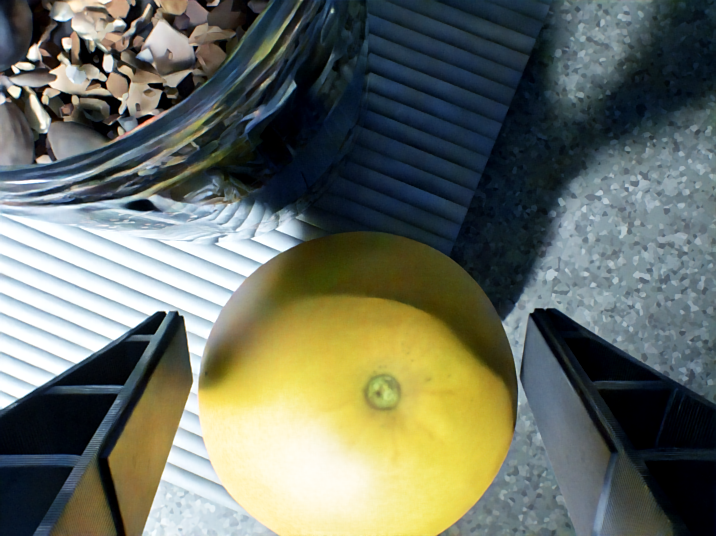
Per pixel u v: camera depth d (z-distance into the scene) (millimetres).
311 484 96
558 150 167
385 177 164
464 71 164
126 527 84
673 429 92
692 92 166
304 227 164
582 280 166
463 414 97
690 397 88
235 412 101
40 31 88
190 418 164
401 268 106
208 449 115
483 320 107
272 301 105
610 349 101
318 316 99
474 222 167
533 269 166
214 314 164
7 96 89
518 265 167
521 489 165
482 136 163
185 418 164
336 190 164
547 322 109
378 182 164
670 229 165
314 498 96
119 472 82
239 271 164
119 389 91
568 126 167
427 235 163
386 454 93
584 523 88
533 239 167
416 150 164
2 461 76
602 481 81
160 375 100
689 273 165
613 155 167
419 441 94
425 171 163
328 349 96
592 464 85
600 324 165
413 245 116
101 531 78
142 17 87
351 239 116
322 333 97
